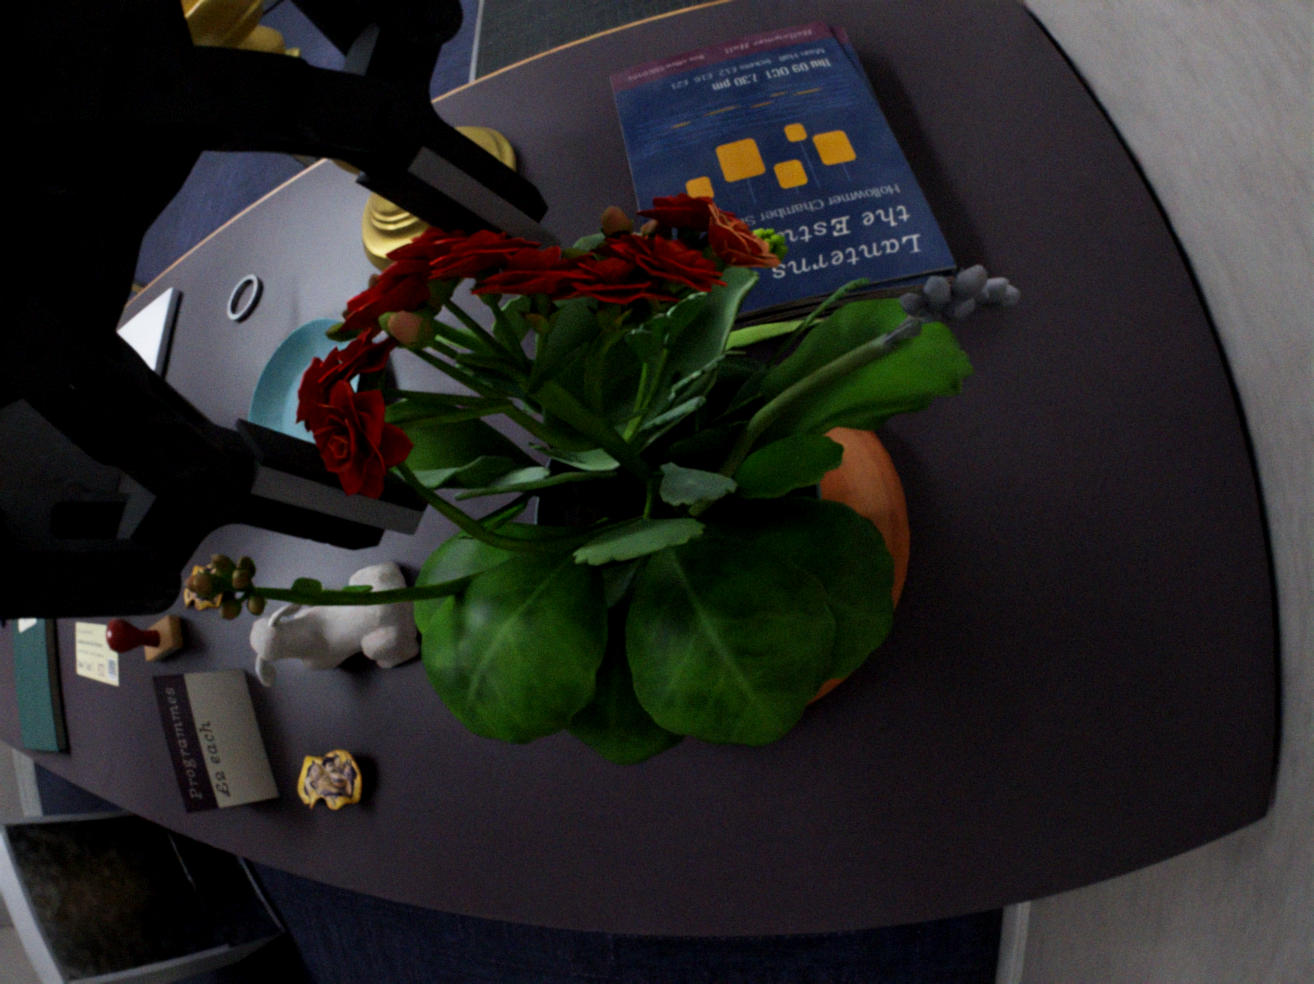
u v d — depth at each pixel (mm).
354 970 1375
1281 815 186
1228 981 176
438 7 75
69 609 74
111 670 508
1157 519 245
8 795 2099
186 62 52
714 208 96
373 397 97
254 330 484
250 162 2184
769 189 311
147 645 439
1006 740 258
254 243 516
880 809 273
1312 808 154
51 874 901
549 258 94
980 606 274
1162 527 243
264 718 410
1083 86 306
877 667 286
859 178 295
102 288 63
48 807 2251
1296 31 67
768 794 292
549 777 331
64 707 560
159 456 79
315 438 98
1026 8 322
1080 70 297
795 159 309
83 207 55
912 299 96
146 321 558
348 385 99
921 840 263
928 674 277
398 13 72
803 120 311
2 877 855
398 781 362
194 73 54
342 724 383
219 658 437
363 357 104
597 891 311
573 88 409
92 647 531
